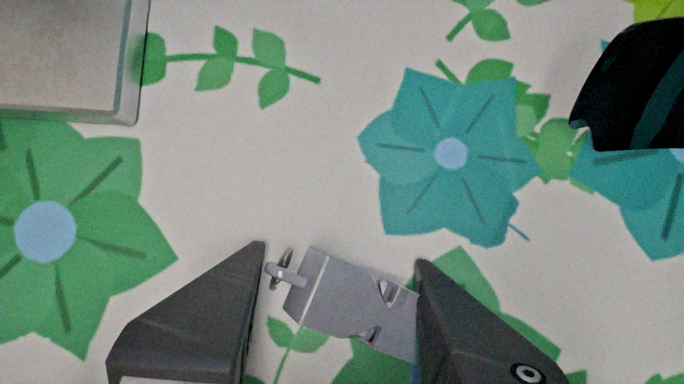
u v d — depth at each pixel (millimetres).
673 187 175
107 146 172
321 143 174
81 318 165
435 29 179
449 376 118
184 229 169
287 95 175
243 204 171
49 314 165
